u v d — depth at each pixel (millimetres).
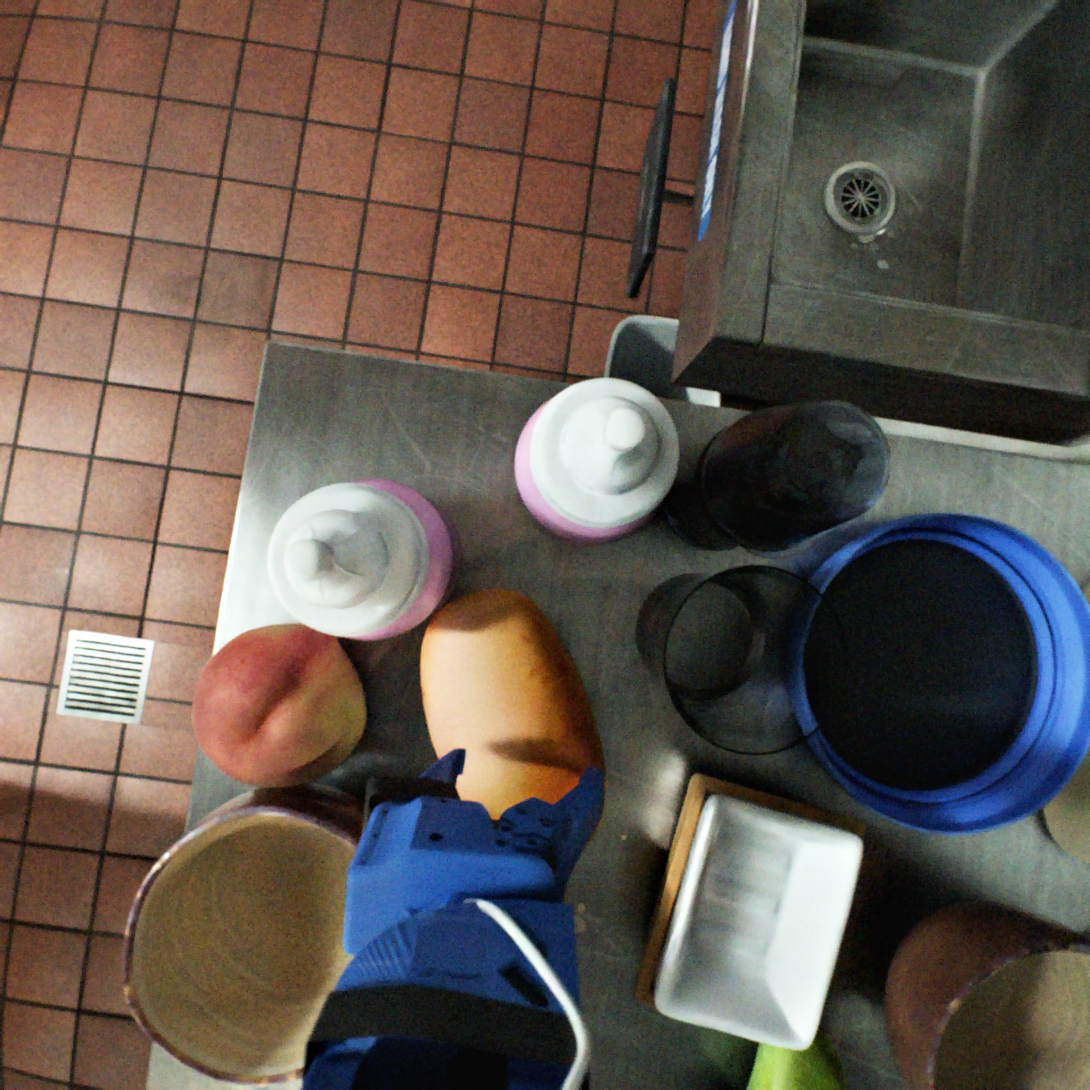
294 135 1272
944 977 288
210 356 1243
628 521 253
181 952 291
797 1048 300
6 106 1249
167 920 286
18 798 1187
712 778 317
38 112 1250
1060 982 324
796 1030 303
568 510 249
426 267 1272
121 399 1231
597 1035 344
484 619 308
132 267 1245
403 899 183
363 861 186
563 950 163
